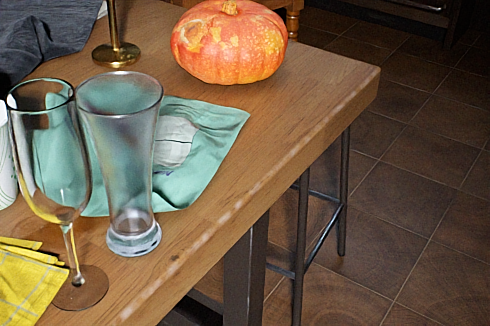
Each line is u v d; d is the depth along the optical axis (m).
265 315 1.703
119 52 0.950
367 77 0.943
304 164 0.819
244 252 1.044
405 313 1.724
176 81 0.913
